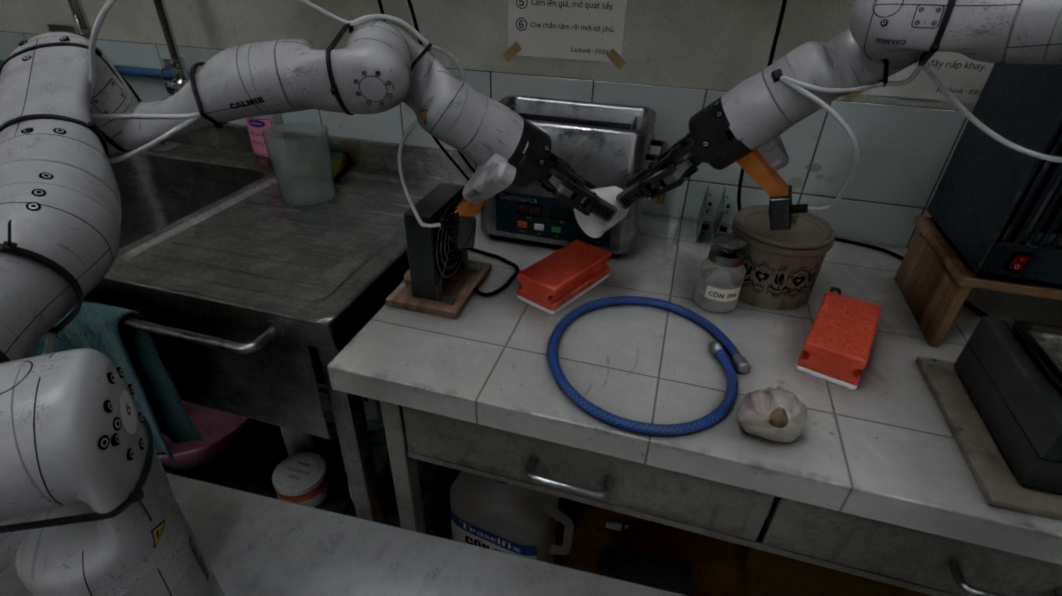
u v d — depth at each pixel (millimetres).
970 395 636
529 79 1030
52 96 483
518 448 721
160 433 868
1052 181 599
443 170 1167
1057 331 596
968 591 582
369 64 531
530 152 643
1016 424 551
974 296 853
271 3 1101
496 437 722
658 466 605
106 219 438
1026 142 618
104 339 790
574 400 627
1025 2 446
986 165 691
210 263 862
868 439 597
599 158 836
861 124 912
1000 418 576
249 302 758
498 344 725
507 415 633
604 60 975
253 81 548
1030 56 463
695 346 730
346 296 776
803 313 802
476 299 815
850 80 571
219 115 572
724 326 770
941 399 640
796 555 678
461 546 584
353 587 544
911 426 615
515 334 744
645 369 688
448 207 754
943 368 688
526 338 737
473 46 1030
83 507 367
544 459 717
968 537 534
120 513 334
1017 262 649
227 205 1045
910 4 486
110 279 809
